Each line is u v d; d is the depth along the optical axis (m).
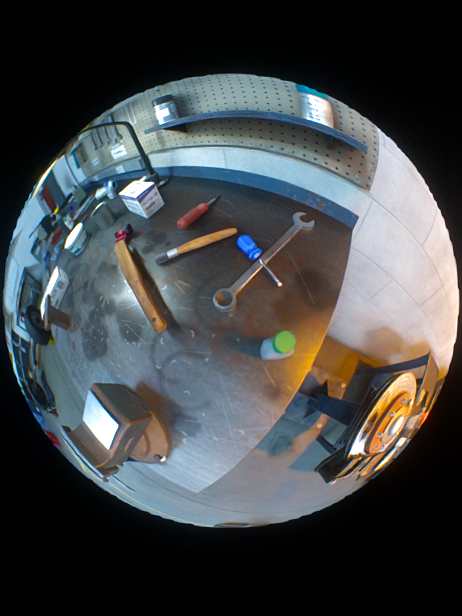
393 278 0.371
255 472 0.780
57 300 0.365
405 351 0.554
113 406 0.165
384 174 0.142
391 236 0.273
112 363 0.295
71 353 0.312
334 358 1.049
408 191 0.105
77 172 0.637
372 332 0.702
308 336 0.277
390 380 0.267
